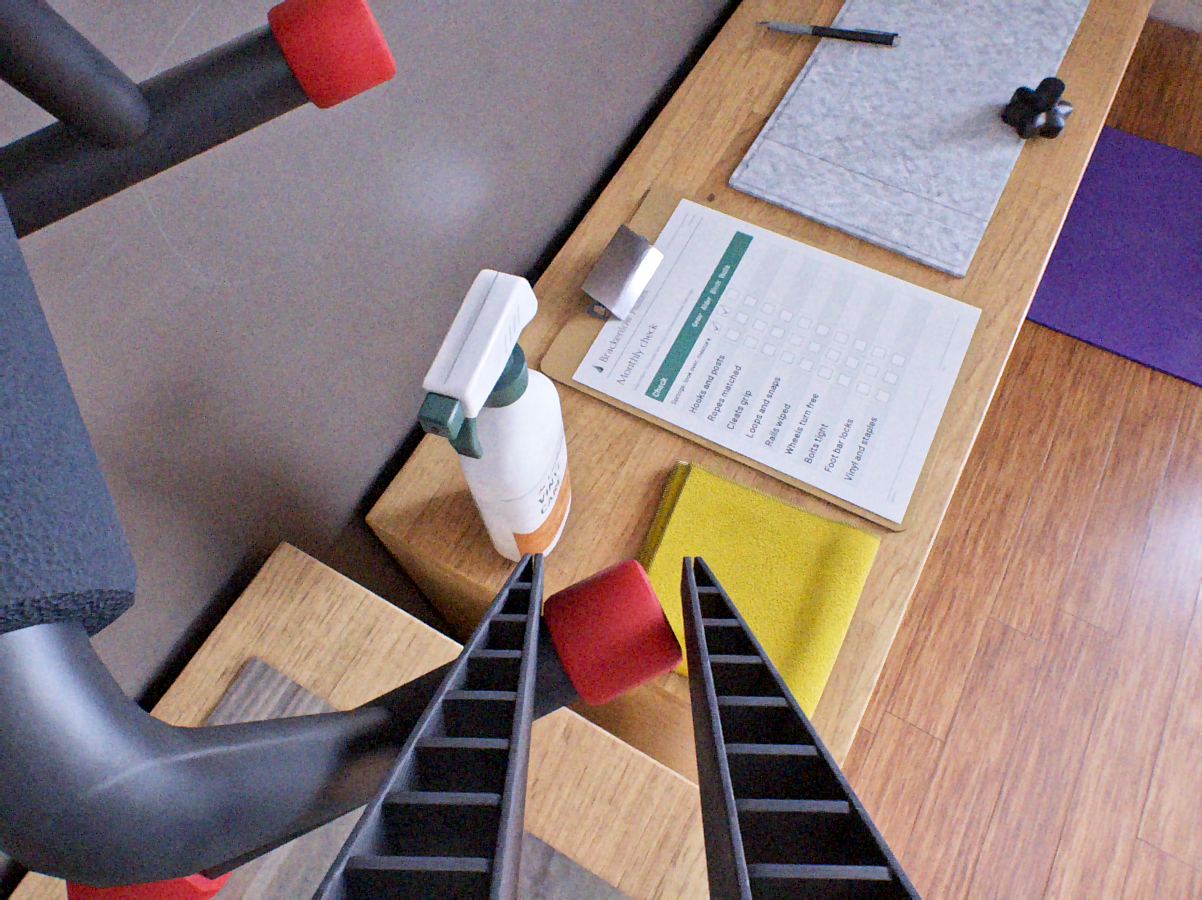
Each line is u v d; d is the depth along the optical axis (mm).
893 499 602
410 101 461
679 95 797
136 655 464
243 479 480
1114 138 1819
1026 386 1558
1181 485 1462
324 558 616
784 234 715
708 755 139
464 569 589
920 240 708
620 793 448
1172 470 1476
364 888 115
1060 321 1609
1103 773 1256
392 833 126
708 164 757
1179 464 1480
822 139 762
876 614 569
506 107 558
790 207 727
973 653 1340
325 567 509
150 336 369
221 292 396
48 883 434
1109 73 799
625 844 437
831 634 545
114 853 89
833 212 723
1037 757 1268
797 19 842
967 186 733
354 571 674
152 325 367
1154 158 1791
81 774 84
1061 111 746
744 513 589
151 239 346
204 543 474
